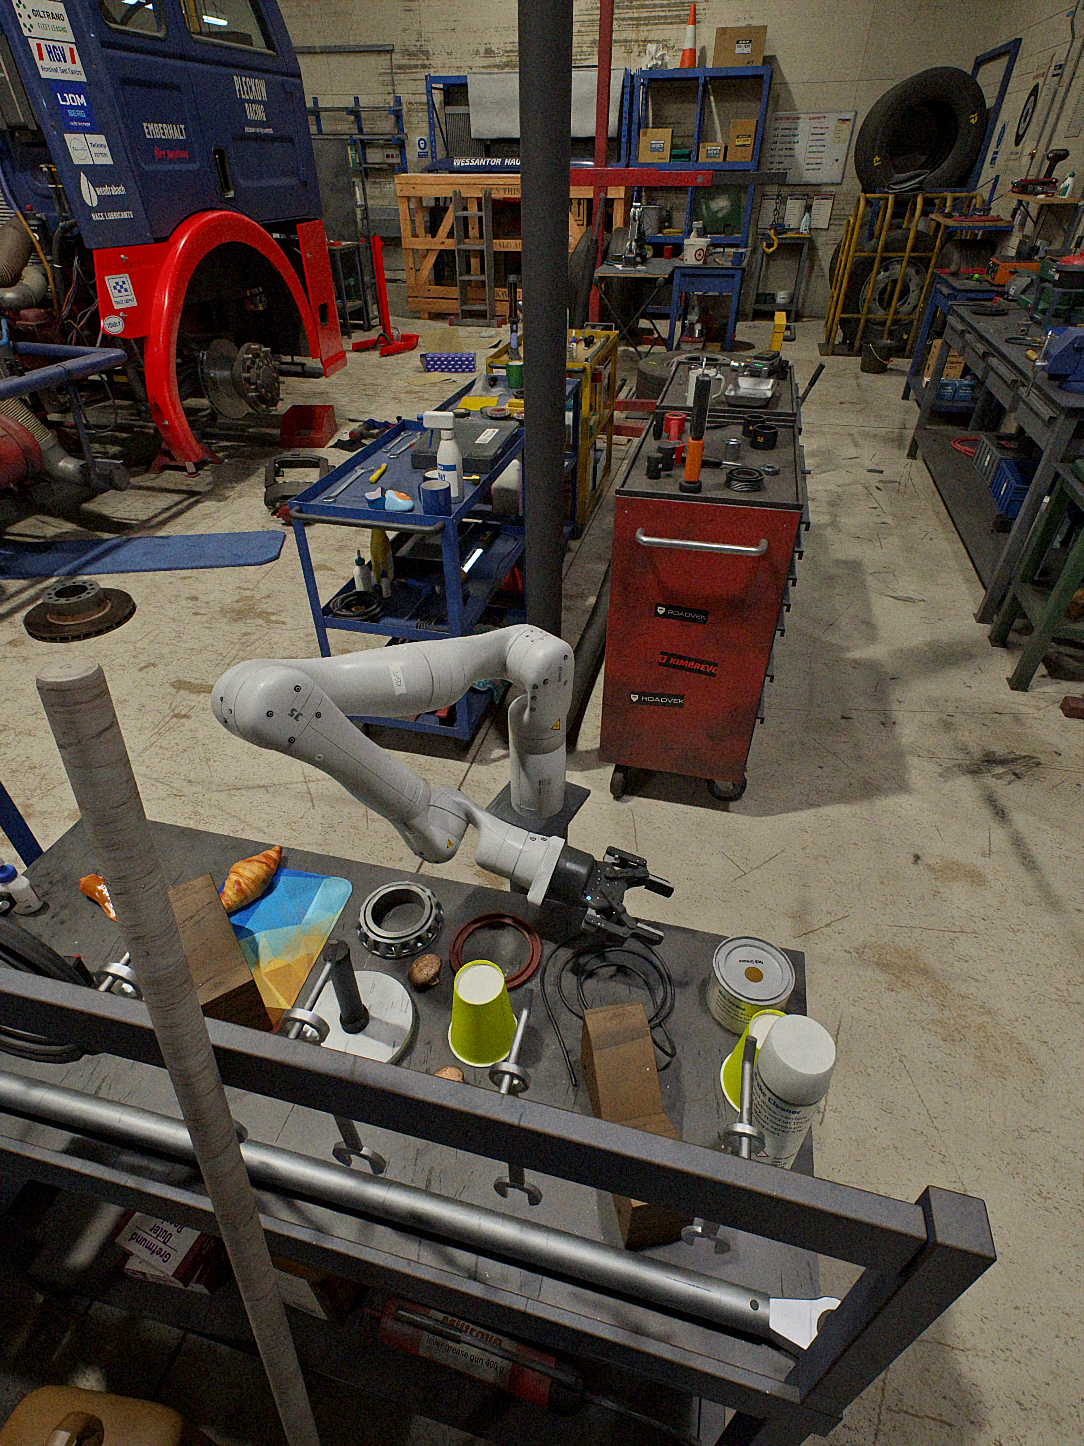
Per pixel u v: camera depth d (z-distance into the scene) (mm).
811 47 7864
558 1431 1080
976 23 7491
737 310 7262
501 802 1266
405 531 1929
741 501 1694
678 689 2041
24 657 3049
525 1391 1080
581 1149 456
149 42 3443
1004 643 3084
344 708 889
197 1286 1192
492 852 977
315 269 4834
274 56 4269
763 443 1990
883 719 2688
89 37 3167
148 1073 904
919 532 4004
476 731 2644
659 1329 707
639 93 7912
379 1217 781
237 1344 1160
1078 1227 1428
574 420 3379
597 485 4208
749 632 1884
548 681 1060
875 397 6190
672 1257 752
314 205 4831
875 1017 1764
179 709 2759
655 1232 741
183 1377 1261
